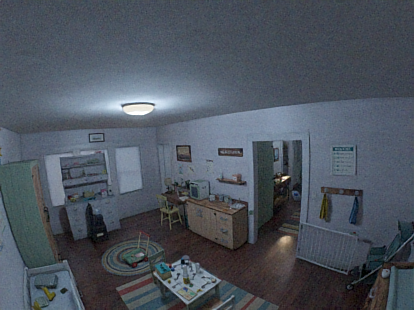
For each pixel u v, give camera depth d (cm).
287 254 287.1
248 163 332.8
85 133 411.7
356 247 201.4
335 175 227.6
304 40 70.3
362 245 194.8
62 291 140.4
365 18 42.5
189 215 398.8
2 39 28.0
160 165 563.1
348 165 212.8
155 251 324.0
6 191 147.9
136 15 49.4
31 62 55.6
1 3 12.9
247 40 74.0
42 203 228.8
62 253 271.8
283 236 350.9
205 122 404.4
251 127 323.1
